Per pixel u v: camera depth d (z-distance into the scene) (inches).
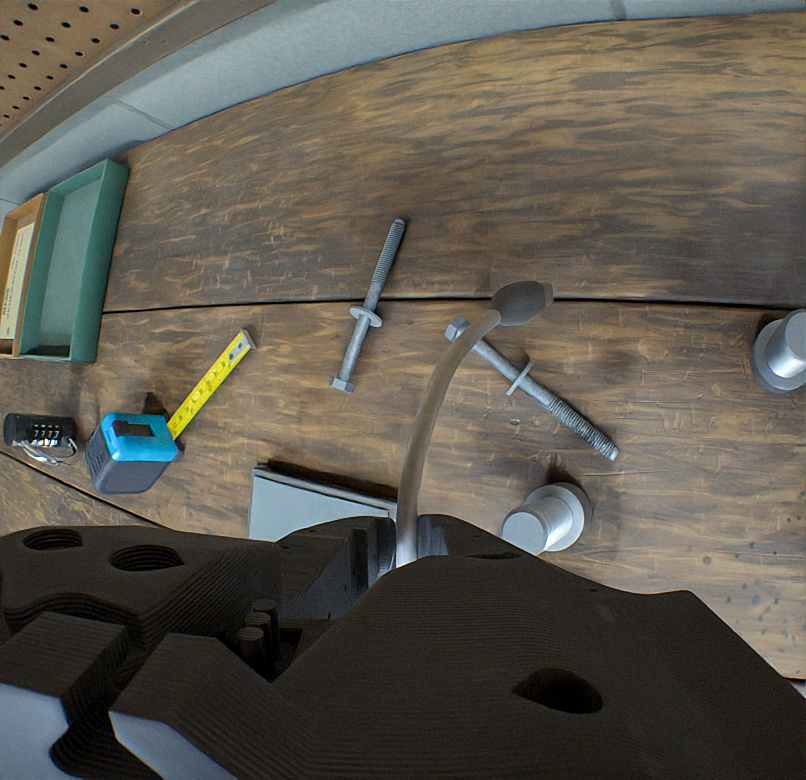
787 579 7.99
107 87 13.24
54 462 16.88
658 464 9.47
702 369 9.19
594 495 10.02
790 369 6.93
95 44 11.49
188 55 13.44
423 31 12.24
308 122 14.44
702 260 9.29
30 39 10.82
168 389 16.36
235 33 12.49
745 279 8.86
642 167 9.93
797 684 7.59
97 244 18.30
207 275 15.89
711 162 9.21
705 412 9.11
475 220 11.70
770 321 8.57
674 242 9.58
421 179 12.45
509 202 11.33
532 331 10.88
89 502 18.60
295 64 14.13
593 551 9.93
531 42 11.26
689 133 9.44
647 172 9.88
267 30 12.41
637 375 9.80
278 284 14.37
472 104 11.93
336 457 12.98
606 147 10.32
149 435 14.97
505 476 10.93
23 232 23.54
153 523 16.56
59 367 20.53
